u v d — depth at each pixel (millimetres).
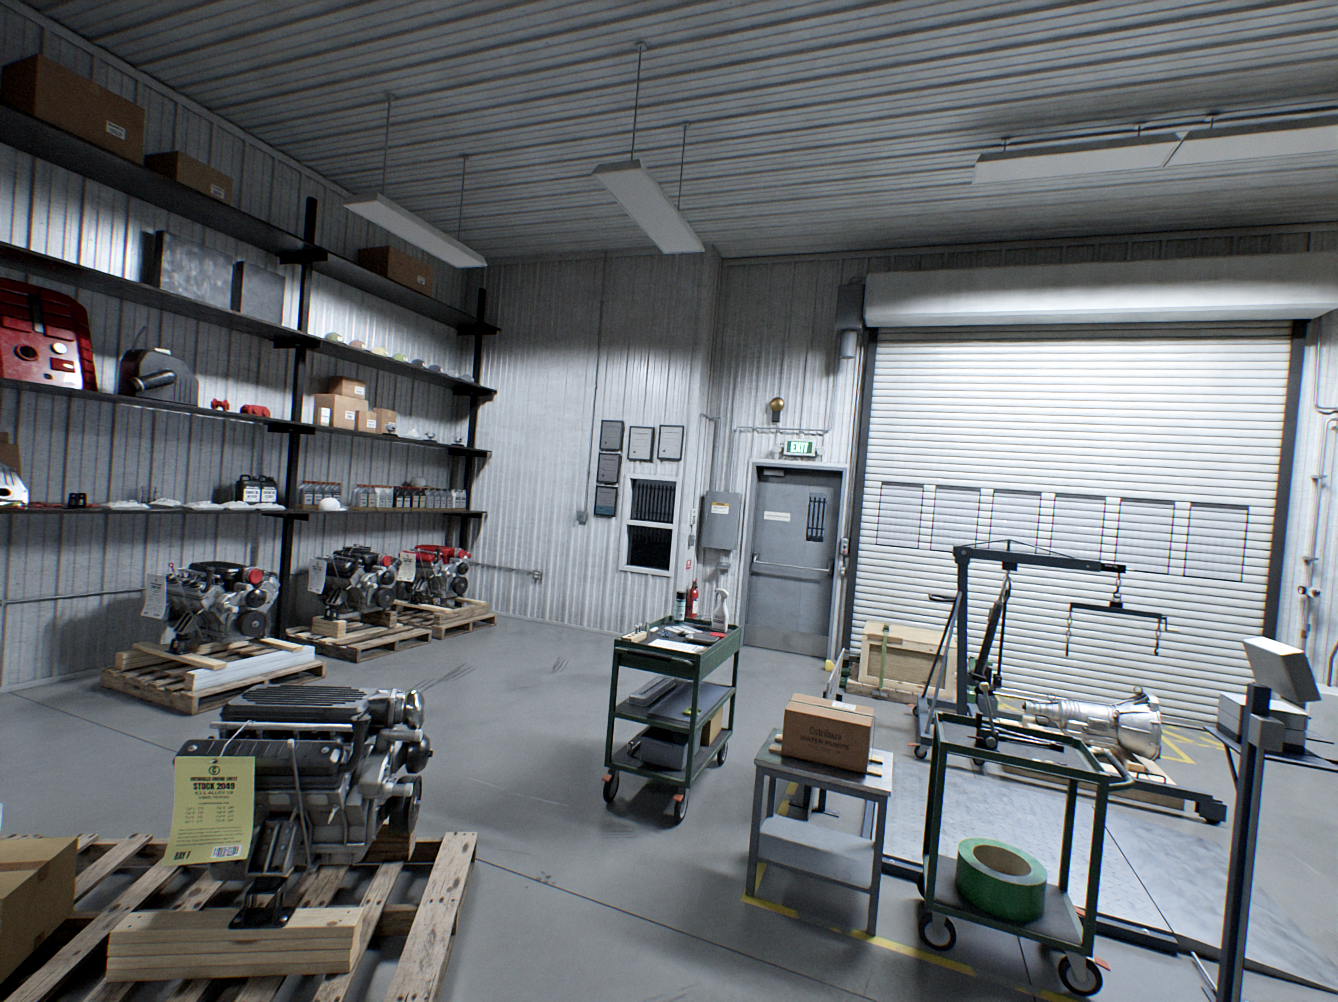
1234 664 5405
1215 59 3601
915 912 2638
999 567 6074
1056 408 5924
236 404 5396
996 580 6090
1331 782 4493
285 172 5628
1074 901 2701
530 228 6800
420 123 4908
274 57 4283
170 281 4700
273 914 1884
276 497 5811
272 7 3812
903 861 2924
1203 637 5497
